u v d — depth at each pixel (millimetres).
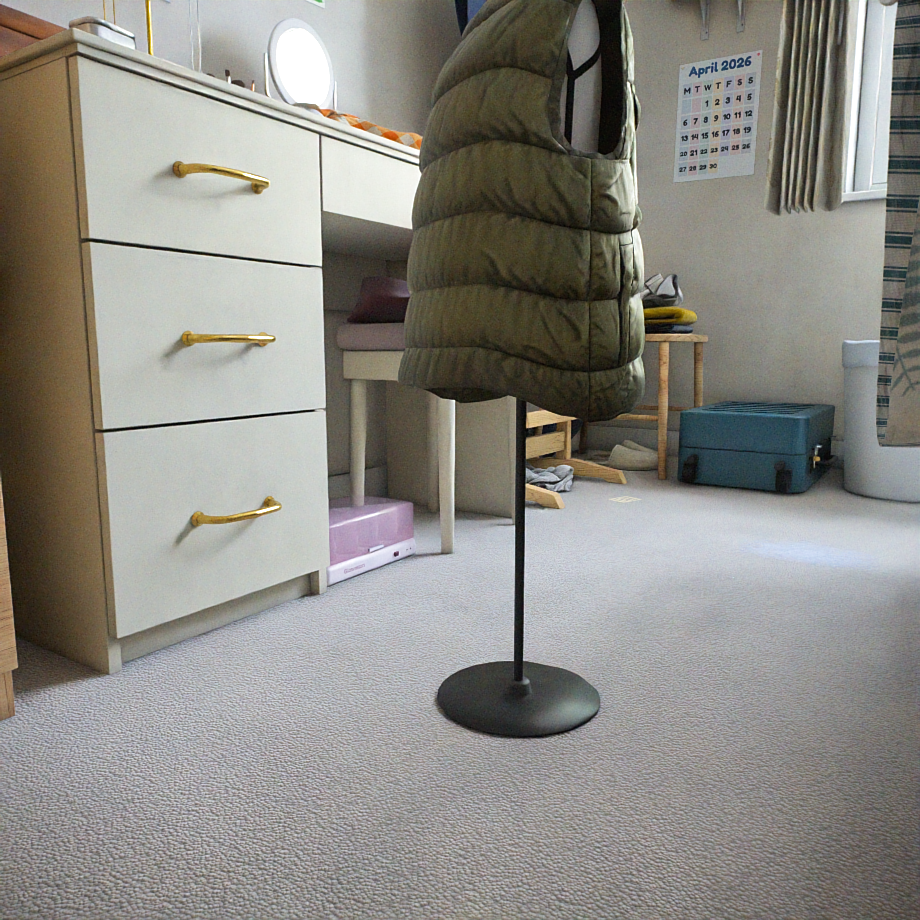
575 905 568
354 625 1138
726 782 727
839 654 1029
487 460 1865
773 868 608
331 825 663
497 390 711
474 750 786
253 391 1098
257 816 676
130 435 941
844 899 574
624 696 906
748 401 2718
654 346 2884
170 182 959
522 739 807
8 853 628
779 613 1186
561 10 688
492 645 1061
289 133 1115
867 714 861
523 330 700
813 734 817
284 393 1148
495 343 708
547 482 2188
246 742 802
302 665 996
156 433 971
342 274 1831
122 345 922
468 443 1890
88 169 870
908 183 366
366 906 567
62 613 1012
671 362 2855
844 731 823
